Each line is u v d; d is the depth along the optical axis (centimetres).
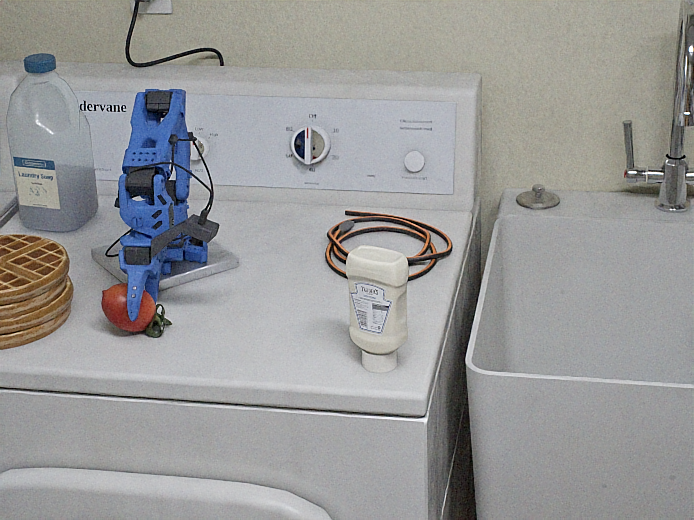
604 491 176.2
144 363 167.1
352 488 165.9
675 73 205.5
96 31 226.3
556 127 219.0
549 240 214.0
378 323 160.2
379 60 219.6
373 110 205.0
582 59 213.5
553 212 214.3
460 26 214.8
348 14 217.2
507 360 221.1
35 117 195.5
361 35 218.3
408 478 163.8
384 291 158.0
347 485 165.9
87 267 191.7
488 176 224.7
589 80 214.8
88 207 204.0
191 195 212.5
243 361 166.8
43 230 203.5
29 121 195.5
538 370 222.7
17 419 170.6
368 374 163.0
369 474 164.6
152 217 169.6
